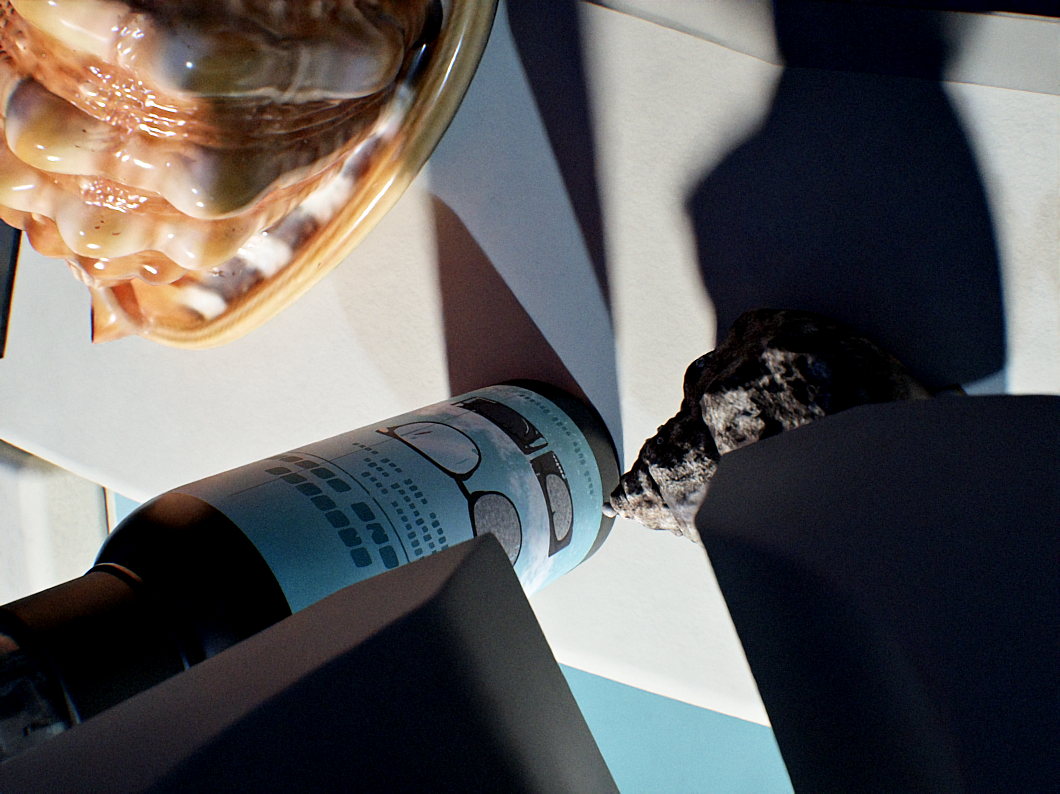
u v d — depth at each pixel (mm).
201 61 138
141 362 271
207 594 116
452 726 54
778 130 166
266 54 146
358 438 155
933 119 151
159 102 148
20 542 336
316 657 51
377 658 51
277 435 244
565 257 193
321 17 154
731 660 188
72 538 345
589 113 185
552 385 196
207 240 175
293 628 66
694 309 180
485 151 198
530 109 191
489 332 205
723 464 68
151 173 156
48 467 334
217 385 254
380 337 221
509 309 202
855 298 164
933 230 154
